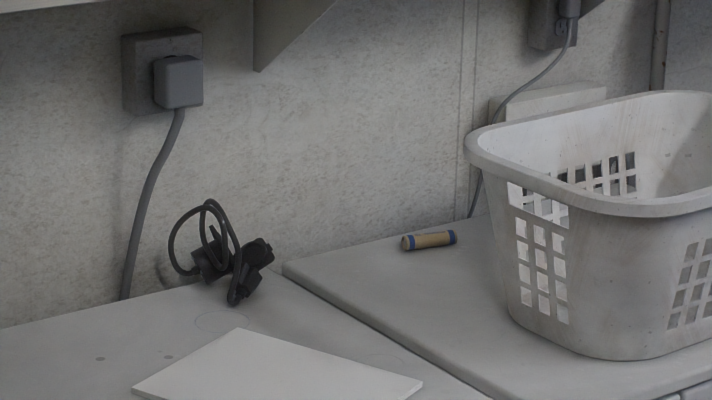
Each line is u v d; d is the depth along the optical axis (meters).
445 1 2.465
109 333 2.096
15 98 2.089
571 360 2.051
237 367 1.991
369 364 2.027
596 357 2.055
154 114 2.220
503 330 2.134
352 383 1.956
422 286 2.270
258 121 2.326
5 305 2.169
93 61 2.141
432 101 2.508
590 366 2.035
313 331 2.117
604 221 1.944
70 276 2.216
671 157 2.373
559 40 2.569
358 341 2.091
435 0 2.453
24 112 2.103
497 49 2.556
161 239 2.287
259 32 2.257
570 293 2.033
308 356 2.026
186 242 2.313
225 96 2.280
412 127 2.500
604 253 1.968
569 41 2.583
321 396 1.922
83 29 2.118
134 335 2.092
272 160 2.361
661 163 2.371
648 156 2.359
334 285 2.266
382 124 2.463
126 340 2.077
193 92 2.145
